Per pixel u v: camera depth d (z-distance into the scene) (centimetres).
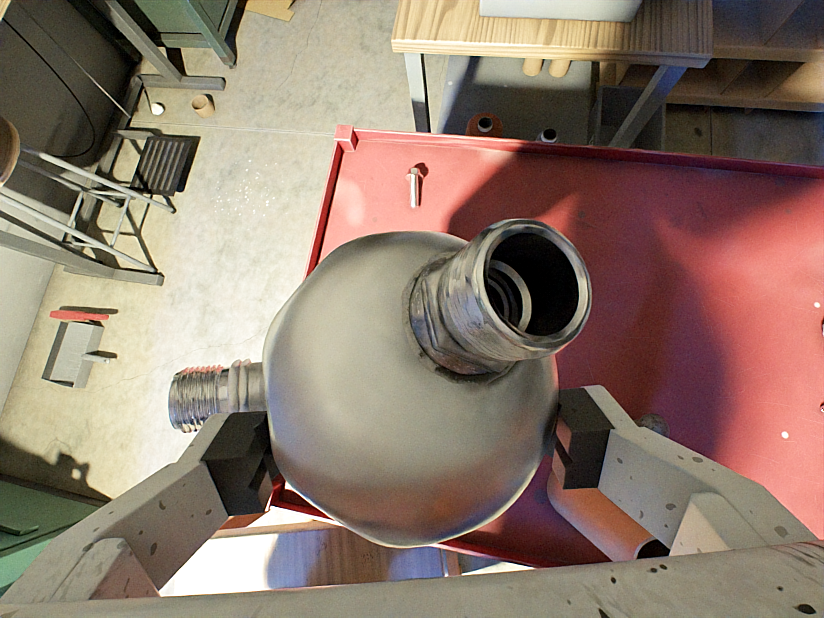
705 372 40.3
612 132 137.1
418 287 7.1
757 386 39.5
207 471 7.4
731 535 5.2
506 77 116.5
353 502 6.2
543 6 54.2
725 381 39.9
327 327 6.6
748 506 5.6
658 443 7.0
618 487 7.7
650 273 43.3
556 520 38.7
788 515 5.4
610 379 41.2
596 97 135.0
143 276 141.1
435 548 55.4
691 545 5.8
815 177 43.4
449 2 59.0
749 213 43.6
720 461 38.3
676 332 41.6
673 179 45.5
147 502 6.4
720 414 39.3
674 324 41.8
